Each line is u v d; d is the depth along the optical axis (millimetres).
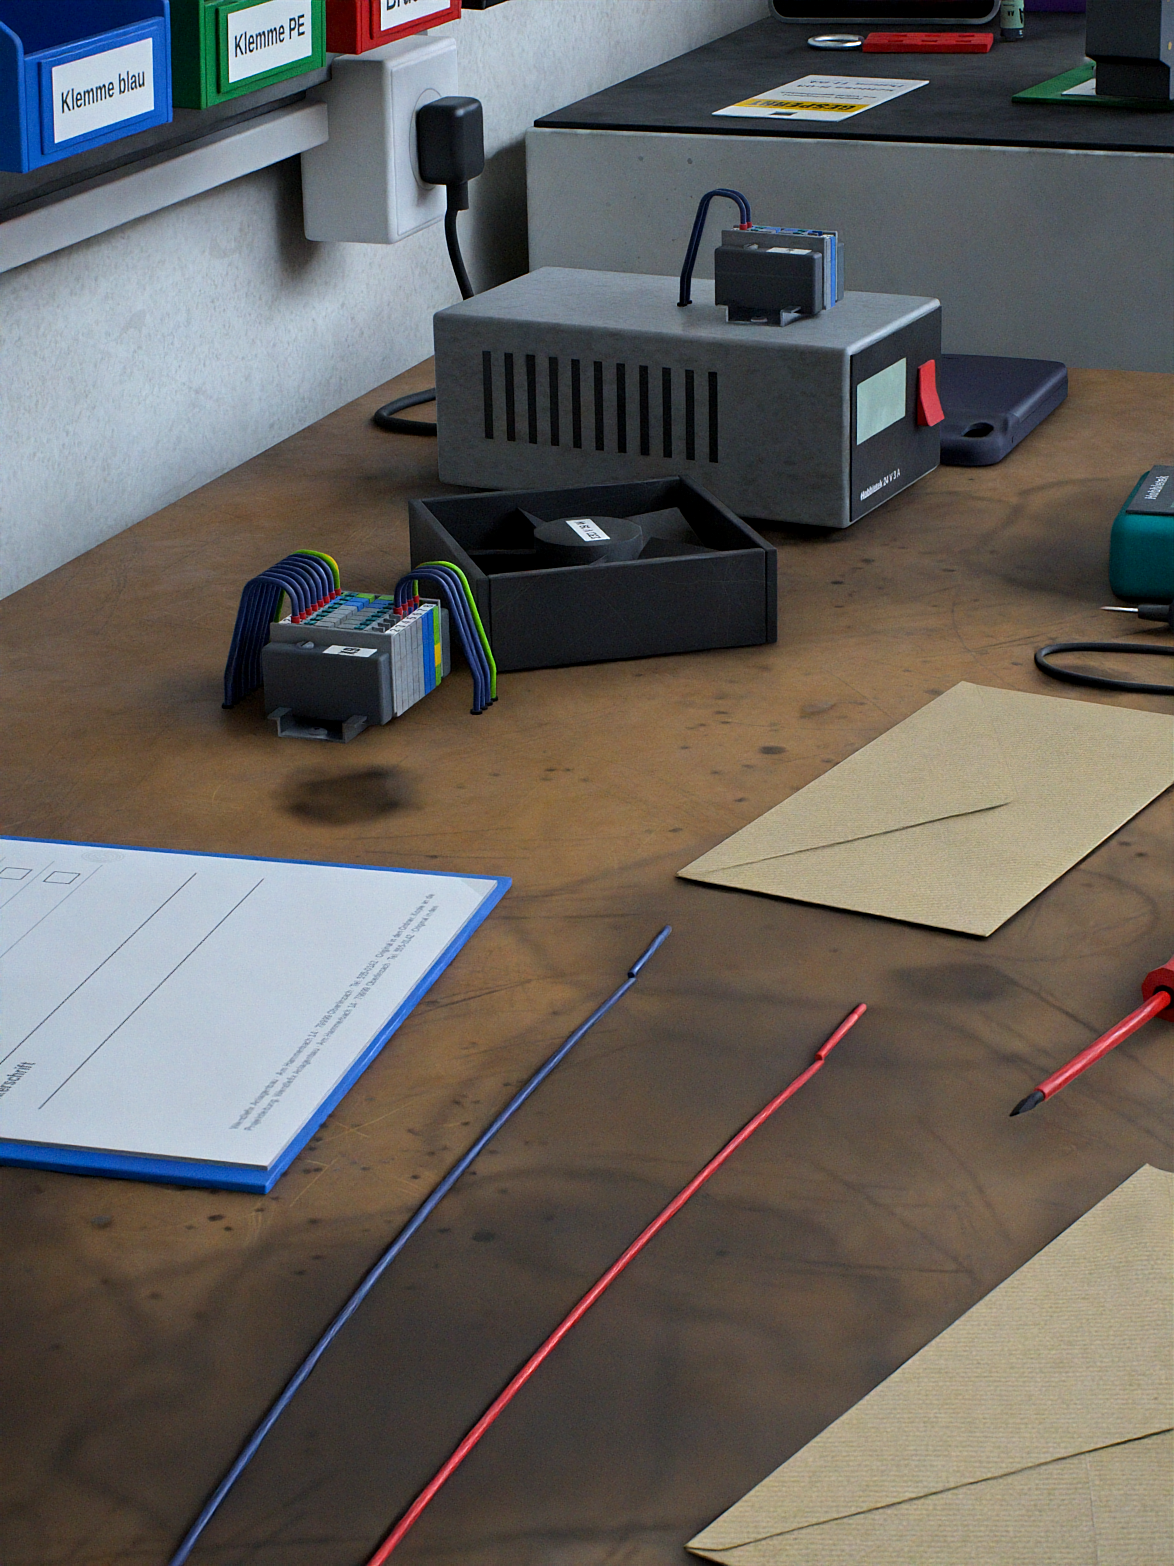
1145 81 1904
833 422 1469
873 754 1225
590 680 1319
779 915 1095
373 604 1293
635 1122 957
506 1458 793
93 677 1336
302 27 1278
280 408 1753
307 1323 853
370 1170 933
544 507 1432
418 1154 941
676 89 2020
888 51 2136
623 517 1443
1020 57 2107
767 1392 818
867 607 1399
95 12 1189
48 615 1413
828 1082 978
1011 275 1859
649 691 1305
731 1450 794
